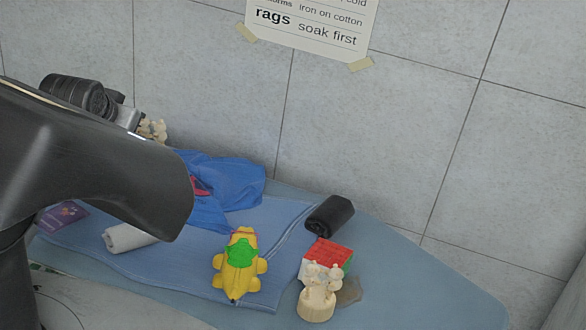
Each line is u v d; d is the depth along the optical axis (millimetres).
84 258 1314
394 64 1288
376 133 1391
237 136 1524
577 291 1257
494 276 1498
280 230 1414
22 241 477
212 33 1390
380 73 1309
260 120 1476
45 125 366
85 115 465
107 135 411
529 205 1362
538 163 1301
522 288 1489
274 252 1368
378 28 1257
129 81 1542
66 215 1381
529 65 1198
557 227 1369
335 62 1329
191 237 1377
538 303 1498
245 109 1473
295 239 1398
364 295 1310
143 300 592
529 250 1425
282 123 1460
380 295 1313
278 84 1406
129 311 582
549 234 1385
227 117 1503
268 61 1382
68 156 373
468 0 1170
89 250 1326
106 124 463
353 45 1293
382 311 1285
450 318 1288
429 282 1349
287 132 1469
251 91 1440
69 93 1074
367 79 1326
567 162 1279
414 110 1329
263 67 1395
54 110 417
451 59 1242
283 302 1280
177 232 468
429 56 1254
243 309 1259
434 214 1457
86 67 1563
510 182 1347
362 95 1351
